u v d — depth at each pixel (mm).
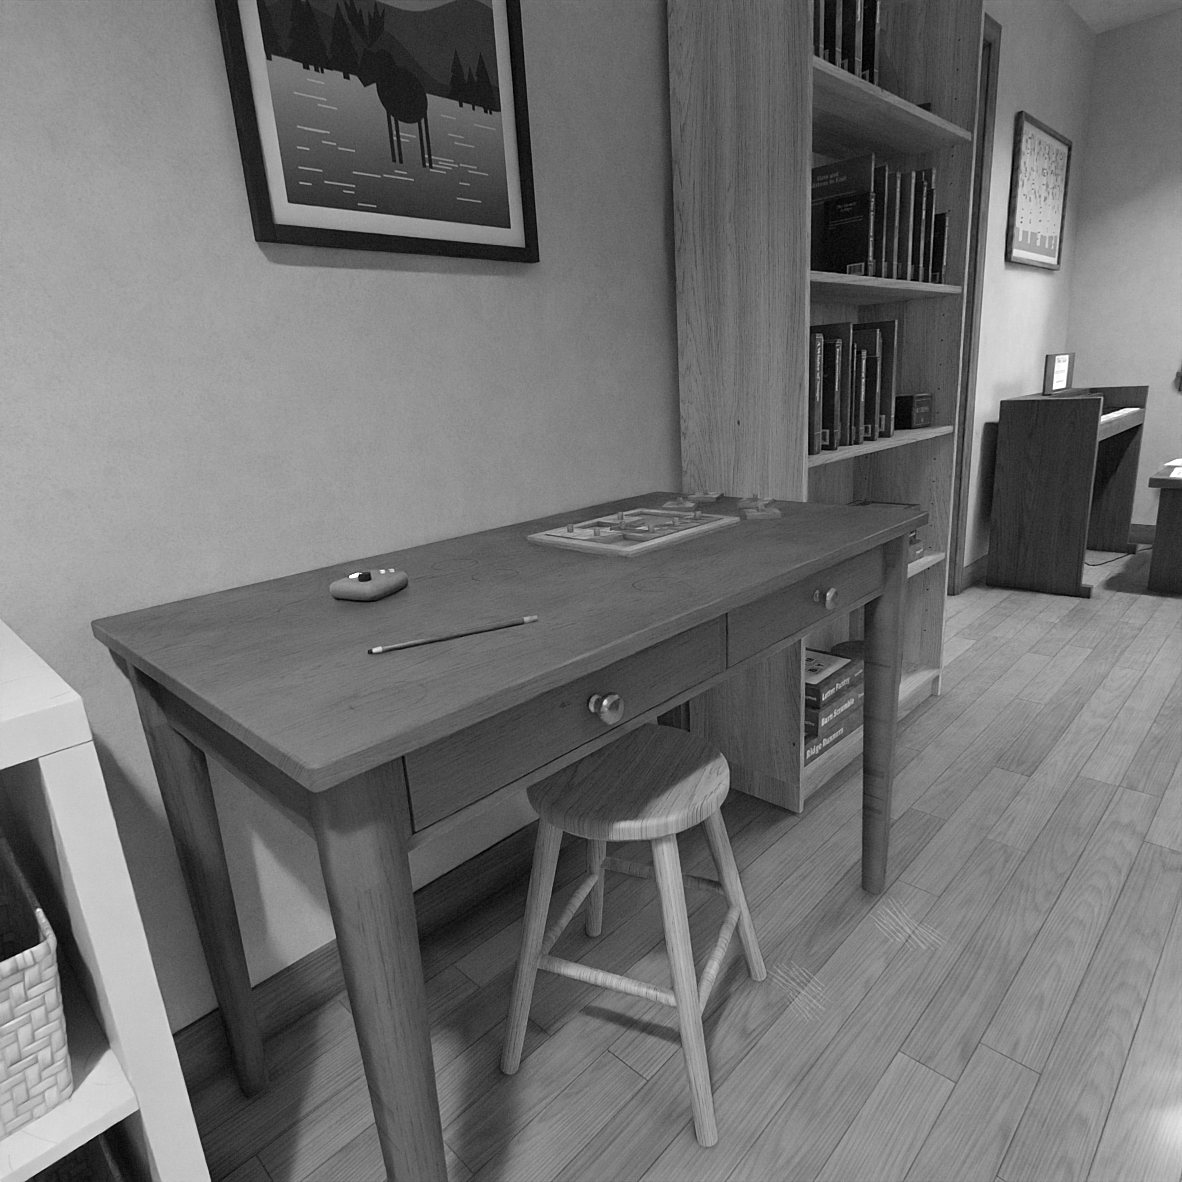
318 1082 1134
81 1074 707
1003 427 3158
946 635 2785
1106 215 3680
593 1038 1179
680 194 1570
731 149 1468
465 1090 1106
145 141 932
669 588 915
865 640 1336
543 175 1373
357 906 601
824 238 1705
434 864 1423
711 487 1691
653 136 1559
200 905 1016
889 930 1363
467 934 1420
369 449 1206
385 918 622
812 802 1777
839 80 1430
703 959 1323
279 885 1203
